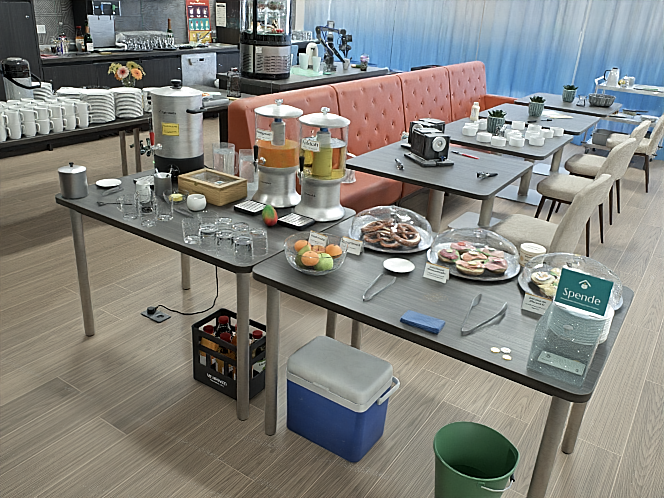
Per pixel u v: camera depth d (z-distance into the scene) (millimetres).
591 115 5632
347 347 2422
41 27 6211
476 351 1703
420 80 5703
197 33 7843
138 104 4265
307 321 3247
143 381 2681
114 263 3761
